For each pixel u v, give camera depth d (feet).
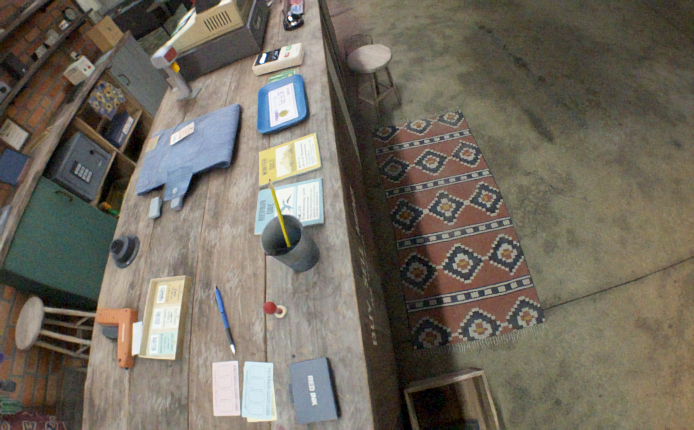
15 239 3.285
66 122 4.496
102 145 5.653
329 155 2.011
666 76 4.990
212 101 2.789
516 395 3.273
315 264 1.634
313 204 1.808
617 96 5.070
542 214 4.365
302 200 1.844
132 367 1.569
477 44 6.823
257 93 2.631
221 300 1.640
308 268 1.608
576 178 4.489
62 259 4.098
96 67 5.554
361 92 6.810
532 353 3.471
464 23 7.432
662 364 2.808
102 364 1.625
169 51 2.450
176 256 1.914
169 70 2.639
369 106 6.497
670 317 3.043
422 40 7.384
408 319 4.125
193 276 1.797
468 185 4.937
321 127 2.170
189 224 2.028
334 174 1.918
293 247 1.466
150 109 7.194
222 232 1.913
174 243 1.978
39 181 3.862
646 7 6.390
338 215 1.759
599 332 3.317
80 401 4.275
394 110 6.252
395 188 5.255
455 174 5.106
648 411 2.602
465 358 3.684
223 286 1.708
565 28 6.505
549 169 4.705
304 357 1.399
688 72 4.878
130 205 2.340
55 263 3.942
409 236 4.751
